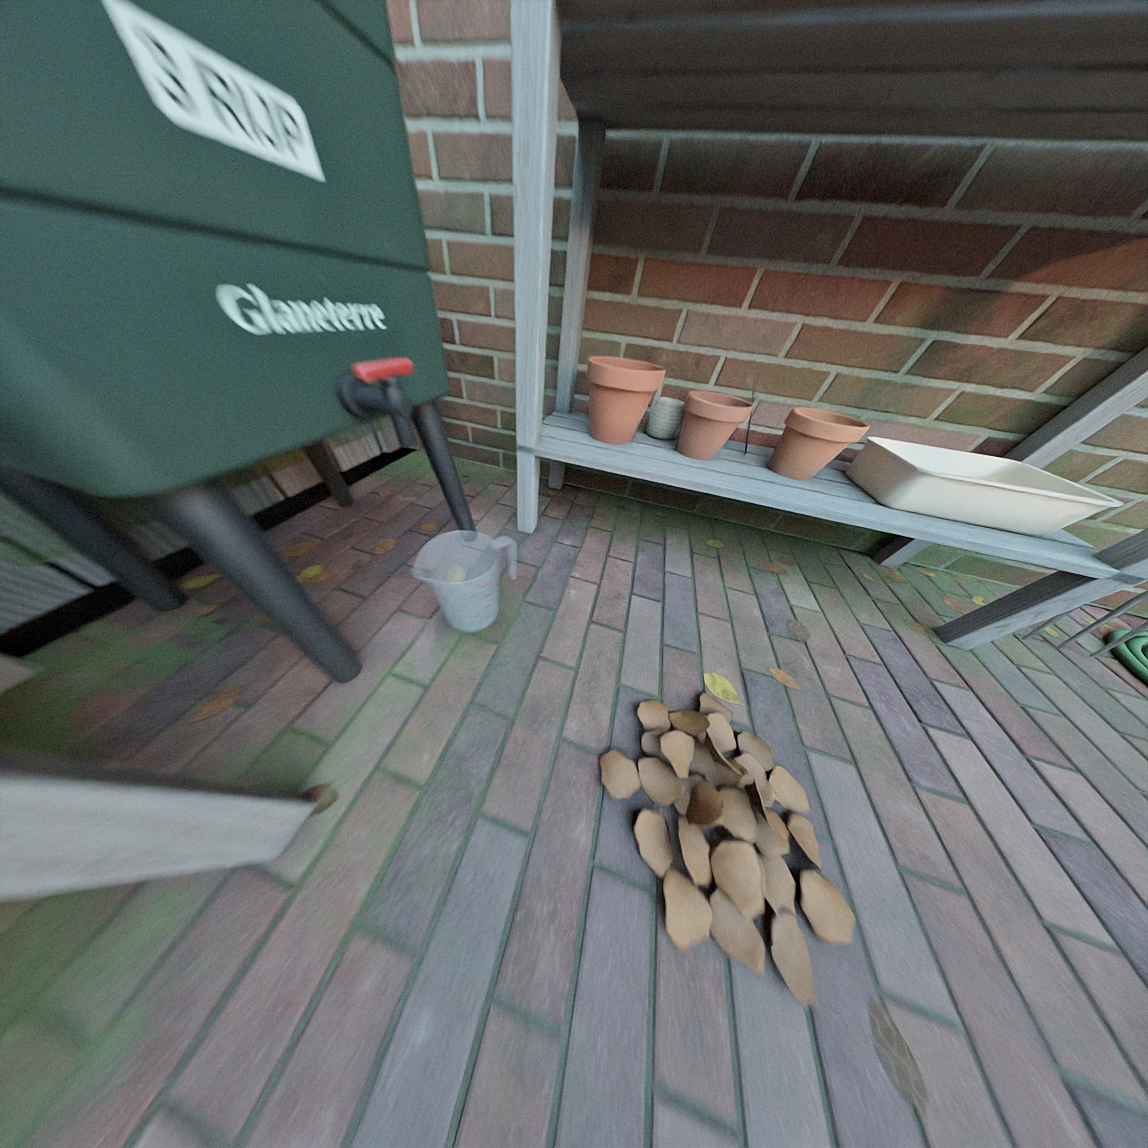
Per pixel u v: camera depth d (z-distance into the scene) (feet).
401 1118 0.630
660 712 1.276
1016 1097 0.714
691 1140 0.641
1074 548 1.390
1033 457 1.660
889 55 0.872
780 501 1.503
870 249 1.439
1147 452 1.618
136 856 0.551
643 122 1.319
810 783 1.168
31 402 0.459
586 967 0.795
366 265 0.864
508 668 1.417
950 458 1.684
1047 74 0.870
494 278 1.966
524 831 0.998
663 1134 0.643
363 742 1.133
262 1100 0.637
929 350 1.604
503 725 1.227
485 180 1.671
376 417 1.045
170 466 0.605
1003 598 1.598
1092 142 1.123
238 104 0.557
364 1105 0.643
